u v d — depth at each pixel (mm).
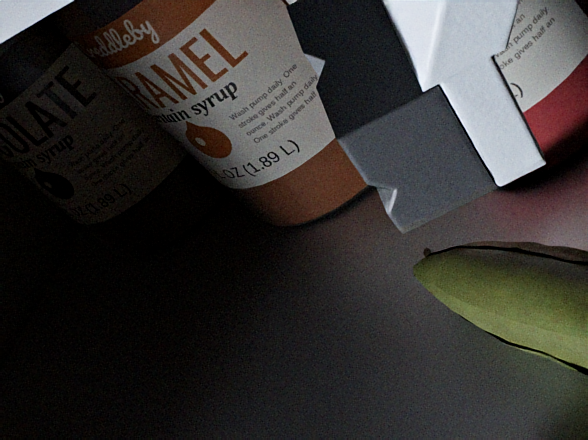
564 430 407
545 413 417
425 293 497
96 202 637
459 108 112
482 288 423
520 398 429
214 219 641
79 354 646
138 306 637
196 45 520
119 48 526
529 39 458
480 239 495
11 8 84
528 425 419
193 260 630
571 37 464
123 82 547
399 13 113
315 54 119
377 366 489
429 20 106
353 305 523
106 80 607
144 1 508
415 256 516
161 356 594
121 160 622
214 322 583
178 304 613
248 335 559
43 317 698
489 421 432
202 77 529
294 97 538
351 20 119
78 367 638
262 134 545
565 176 485
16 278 730
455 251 449
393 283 514
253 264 592
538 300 398
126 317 638
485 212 504
